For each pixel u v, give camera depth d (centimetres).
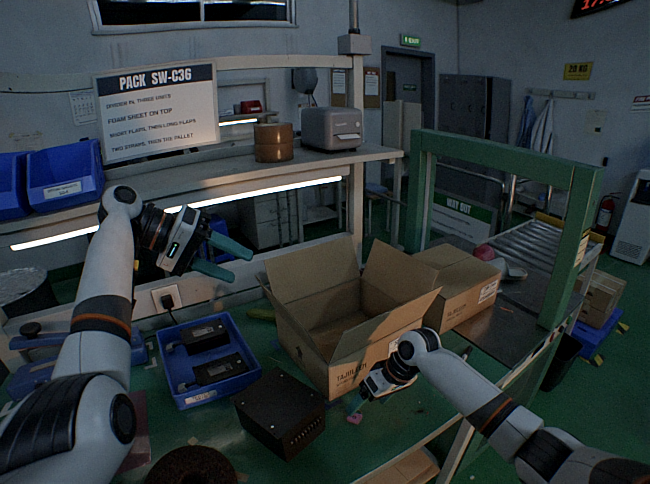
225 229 295.1
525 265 138.3
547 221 185.5
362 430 70.5
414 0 381.9
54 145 244.5
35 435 21.4
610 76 289.4
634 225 275.6
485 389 47.5
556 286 91.2
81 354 28.4
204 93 86.5
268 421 61.4
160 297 97.8
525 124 380.3
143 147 82.8
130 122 78.6
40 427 21.6
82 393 24.0
